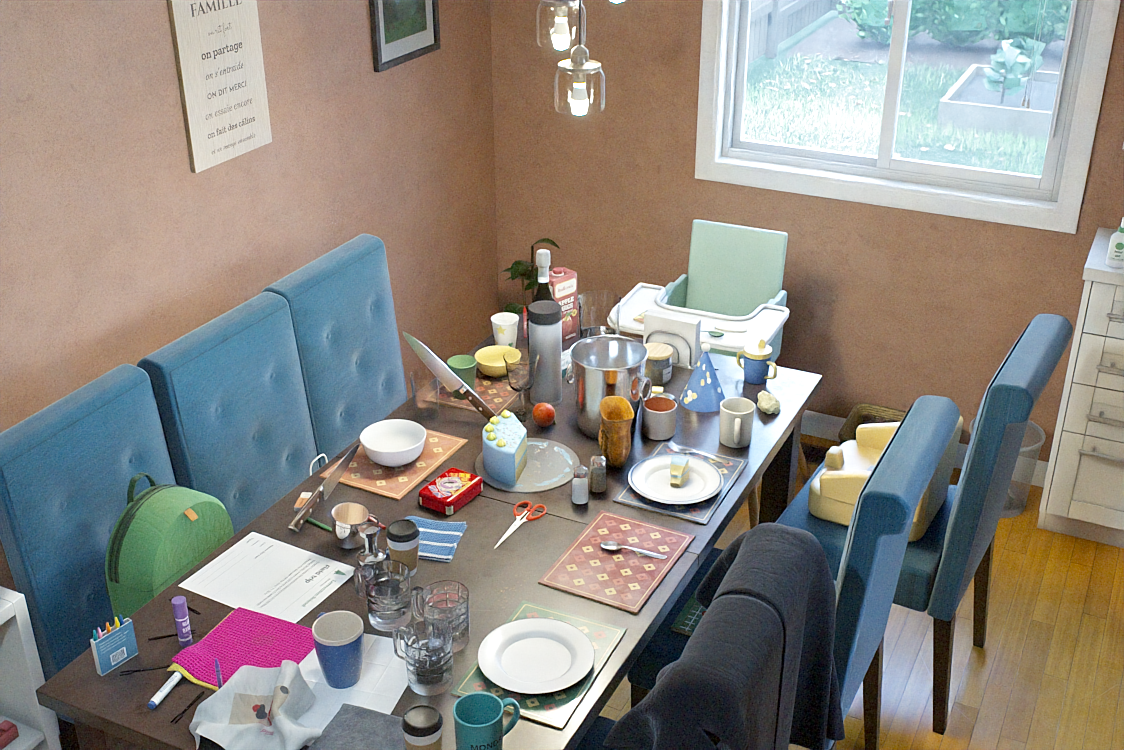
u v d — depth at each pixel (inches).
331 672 87.01
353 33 147.31
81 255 116.82
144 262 124.30
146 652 91.68
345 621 88.81
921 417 102.46
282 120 138.91
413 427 116.28
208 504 105.32
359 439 119.00
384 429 116.57
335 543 102.97
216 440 117.20
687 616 112.00
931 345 165.99
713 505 108.42
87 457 104.40
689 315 143.27
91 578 106.33
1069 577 149.09
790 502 135.21
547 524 106.25
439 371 119.94
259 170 137.13
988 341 162.33
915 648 137.70
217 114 128.44
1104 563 151.57
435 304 177.07
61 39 109.80
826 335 172.11
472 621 94.76
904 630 140.44
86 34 112.14
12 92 106.34
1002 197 155.03
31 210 110.62
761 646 76.96
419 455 115.98
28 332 113.06
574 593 97.54
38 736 106.00
